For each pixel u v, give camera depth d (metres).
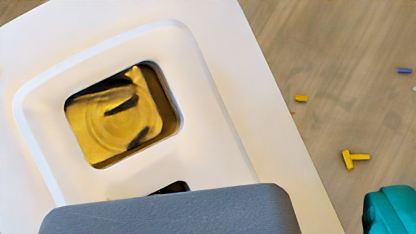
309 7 0.364
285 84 0.354
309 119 0.349
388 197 0.217
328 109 0.350
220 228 0.121
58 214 0.132
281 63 0.357
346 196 0.339
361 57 0.356
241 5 0.365
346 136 0.347
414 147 0.344
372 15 0.362
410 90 0.351
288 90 0.353
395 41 0.358
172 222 0.124
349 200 0.339
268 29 0.361
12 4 0.369
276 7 0.364
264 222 0.121
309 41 0.359
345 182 0.341
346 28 0.360
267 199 0.129
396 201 0.214
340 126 0.348
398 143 0.345
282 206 0.126
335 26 0.361
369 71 0.354
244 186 0.134
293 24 0.362
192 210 0.128
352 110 0.350
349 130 0.347
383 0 0.364
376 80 0.353
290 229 0.119
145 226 0.124
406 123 0.347
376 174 0.342
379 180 0.341
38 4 0.369
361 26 0.360
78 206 0.134
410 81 0.352
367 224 0.225
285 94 0.353
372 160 0.343
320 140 0.346
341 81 0.353
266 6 0.364
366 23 0.361
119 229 0.124
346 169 0.343
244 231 0.119
